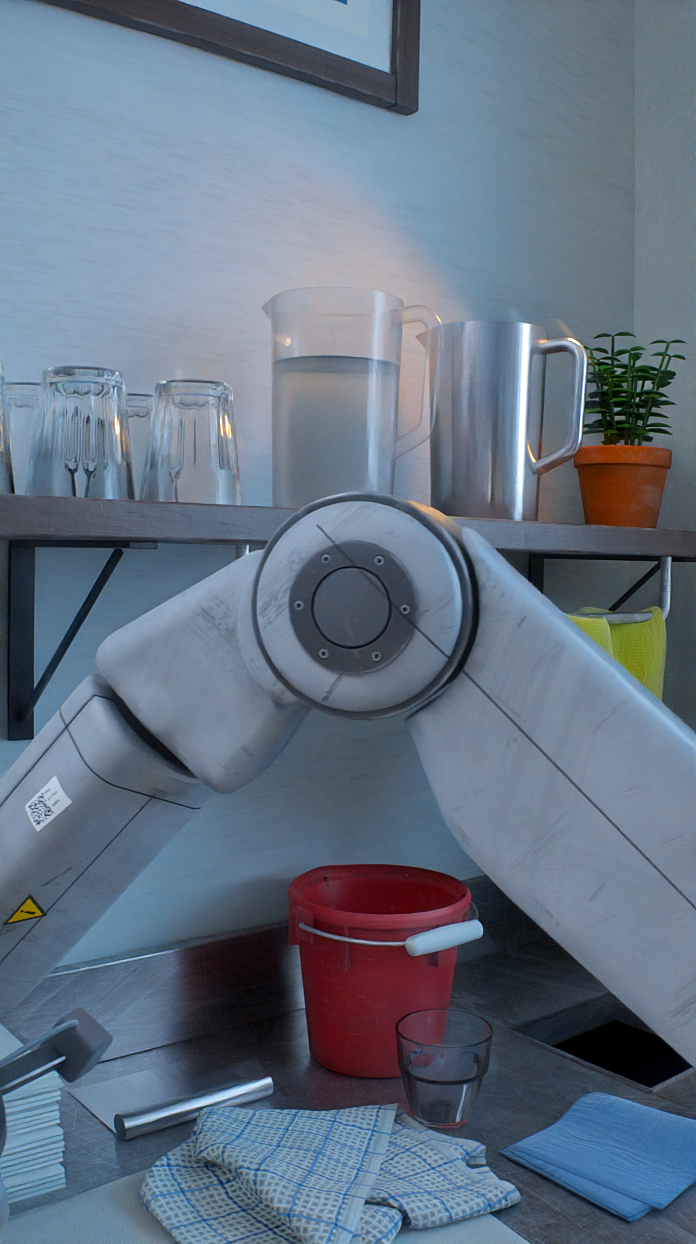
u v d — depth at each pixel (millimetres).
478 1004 1235
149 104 1067
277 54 1130
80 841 364
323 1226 744
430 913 1028
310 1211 758
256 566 348
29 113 989
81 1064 507
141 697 356
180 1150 859
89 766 351
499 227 1381
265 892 1199
